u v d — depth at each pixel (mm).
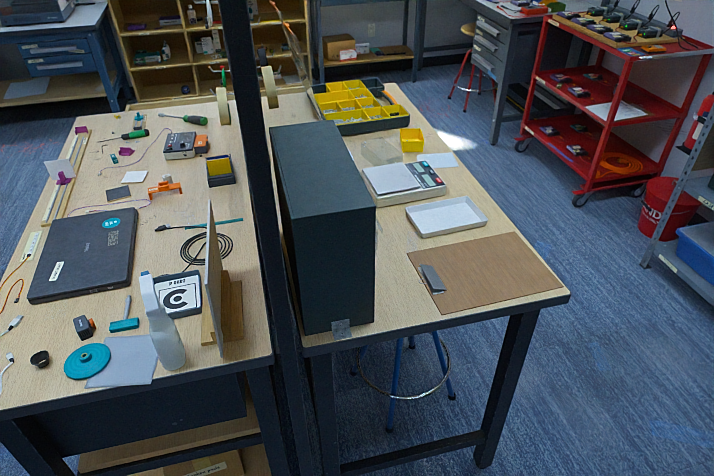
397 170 1526
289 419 1906
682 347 2152
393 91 2148
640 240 2736
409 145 1694
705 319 2276
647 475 1718
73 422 1146
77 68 3593
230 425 1345
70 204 1490
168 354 974
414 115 1952
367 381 1823
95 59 3583
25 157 3584
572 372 2058
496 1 3325
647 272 2531
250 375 1118
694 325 2249
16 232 2874
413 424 1882
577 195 2938
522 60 3317
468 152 3552
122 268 1219
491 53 3406
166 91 4301
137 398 1149
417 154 1703
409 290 1180
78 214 1448
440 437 1839
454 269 1232
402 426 1876
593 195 3094
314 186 959
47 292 1156
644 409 1918
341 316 1062
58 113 4184
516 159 3463
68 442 1184
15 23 3398
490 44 3363
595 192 3120
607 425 1868
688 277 2296
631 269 2551
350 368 2089
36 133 3890
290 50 4272
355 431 1863
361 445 1819
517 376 1408
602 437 1830
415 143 1690
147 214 1443
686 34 2653
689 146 2238
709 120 2058
